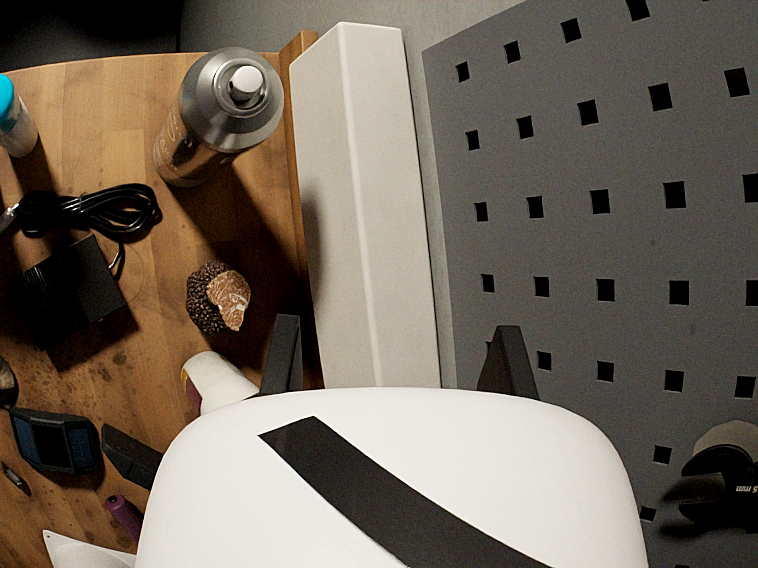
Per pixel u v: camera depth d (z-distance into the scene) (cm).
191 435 5.4
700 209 14.4
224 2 73.8
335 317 32.9
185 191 41.2
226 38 72.6
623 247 17.8
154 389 38.2
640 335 17.1
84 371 34.7
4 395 29.0
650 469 16.0
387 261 29.5
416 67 31.1
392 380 29.3
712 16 12.4
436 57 26.8
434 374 31.0
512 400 5.6
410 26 31.1
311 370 46.6
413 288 30.4
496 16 22.3
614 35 16.7
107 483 34.0
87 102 36.2
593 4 17.3
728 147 13.0
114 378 36.3
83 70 35.9
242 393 30.9
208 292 37.1
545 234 21.5
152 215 39.0
